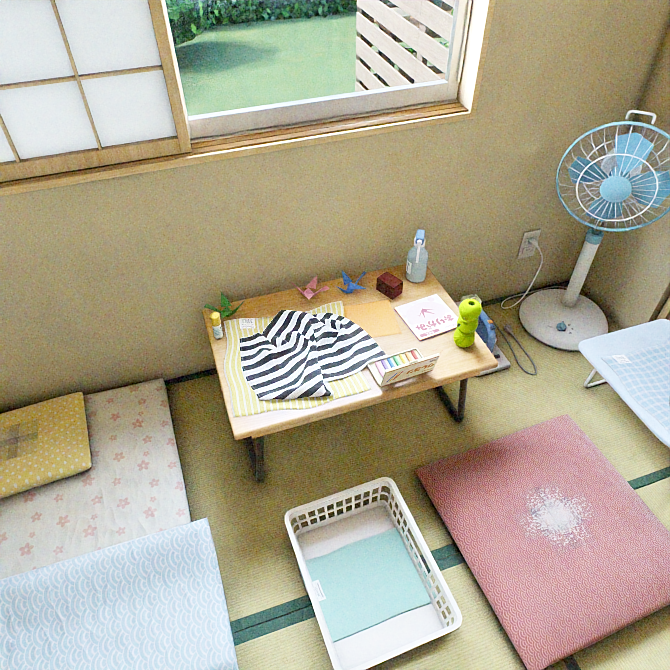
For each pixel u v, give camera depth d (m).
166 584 1.425
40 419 1.801
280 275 1.913
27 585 1.373
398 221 1.923
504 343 2.196
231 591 1.532
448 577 1.555
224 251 1.772
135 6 1.274
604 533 1.570
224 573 1.567
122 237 1.623
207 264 1.784
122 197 1.541
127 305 1.790
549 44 1.652
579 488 1.678
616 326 2.260
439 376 1.614
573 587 1.468
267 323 1.772
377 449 1.853
